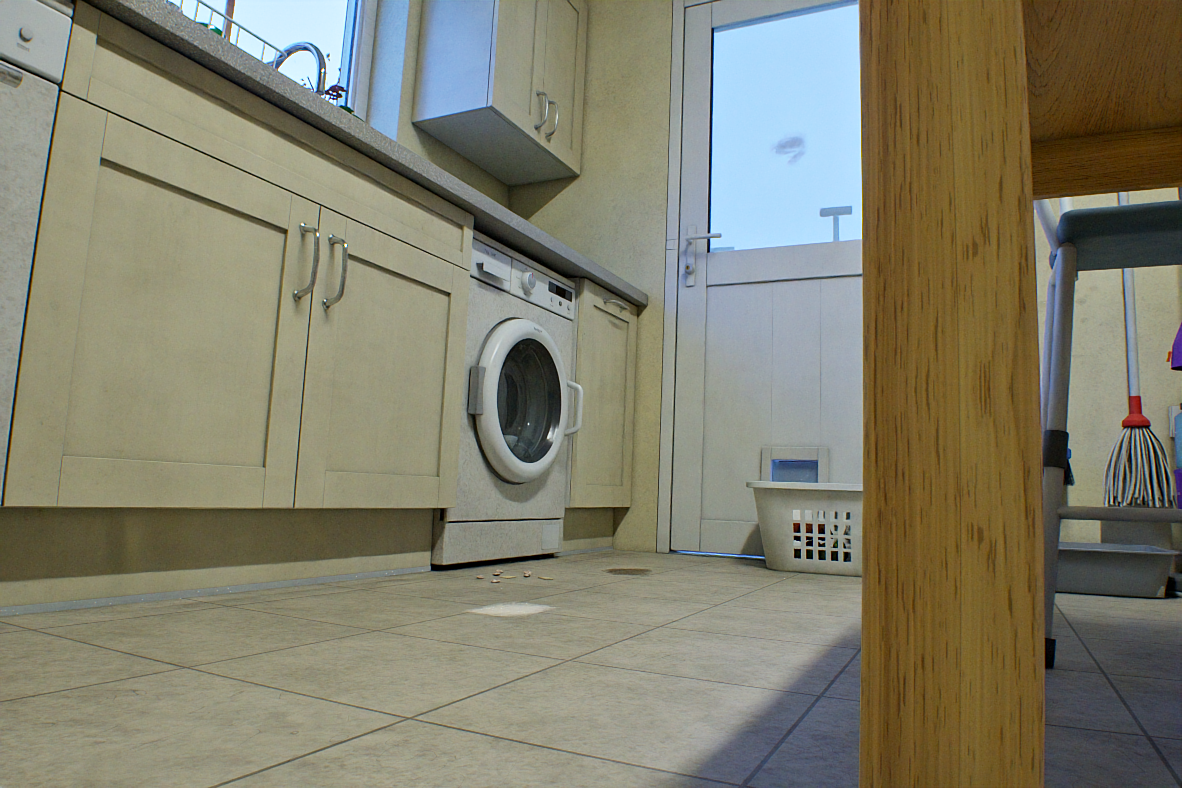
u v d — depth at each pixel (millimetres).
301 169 1477
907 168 298
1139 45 850
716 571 2171
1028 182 279
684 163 2893
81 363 1100
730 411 2707
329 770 567
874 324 296
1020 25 287
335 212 1555
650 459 2798
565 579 1842
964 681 267
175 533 1290
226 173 1317
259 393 1383
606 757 626
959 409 279
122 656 869
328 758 592
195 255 1271
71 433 1085
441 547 1893
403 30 2645
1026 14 811
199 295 1277
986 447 273
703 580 1936
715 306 2780
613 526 2825
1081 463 2221
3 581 1048
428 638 1076
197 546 1327
